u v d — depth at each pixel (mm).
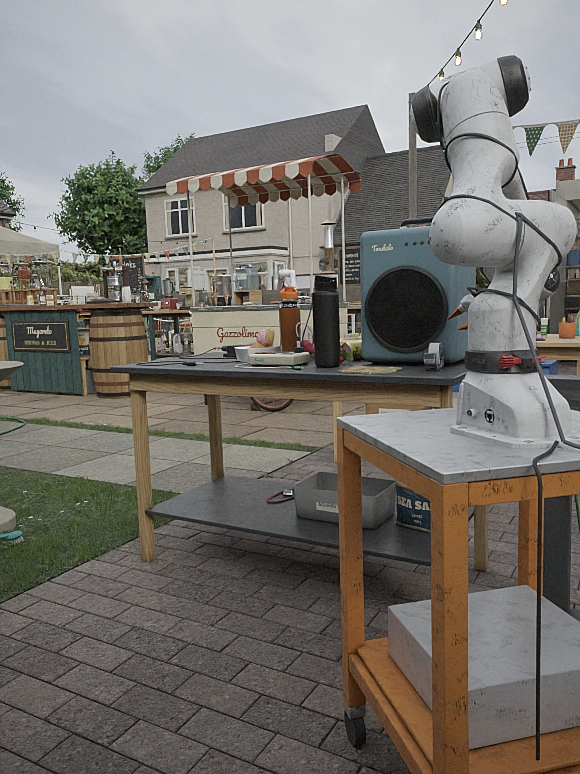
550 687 1018
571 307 8875
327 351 1905
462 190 1025
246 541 2458
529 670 1026
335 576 2124
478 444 989
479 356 1049
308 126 22213
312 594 2005
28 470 3648
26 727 1421
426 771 969
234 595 2009
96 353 6355
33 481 3414
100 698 1512
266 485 2503
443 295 1800
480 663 1048
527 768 955
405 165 20916
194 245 14657
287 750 1316
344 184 5639
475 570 2144
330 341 1902
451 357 1822
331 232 12038
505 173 1050
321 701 1470
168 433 4472
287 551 2346
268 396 1917
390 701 1124
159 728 1398
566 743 1005
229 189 6061
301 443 4120
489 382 1030
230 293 7862
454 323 1810
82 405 6030
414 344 1864
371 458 1088
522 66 1142
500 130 1046
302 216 20403
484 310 1038
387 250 1872
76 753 1333
